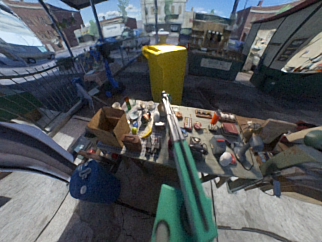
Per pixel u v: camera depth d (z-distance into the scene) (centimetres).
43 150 82.1
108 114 89.3
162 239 18.9
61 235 83.4
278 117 221.9
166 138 91.6
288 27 230.8
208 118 110.2
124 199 114.9
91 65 261.2
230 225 92.0
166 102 80.0
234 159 73.0
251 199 106.5
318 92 300.0
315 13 200.3
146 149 82.9
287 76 286.2
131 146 75.3
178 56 140.5
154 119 100.5
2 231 89.0
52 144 109.3
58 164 98.9
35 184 115.0
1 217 95.7
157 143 82.3
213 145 79.0
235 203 106.7
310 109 251.3
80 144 153.3
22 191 109.7
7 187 114.2
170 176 115.9
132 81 362.6
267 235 82.3
